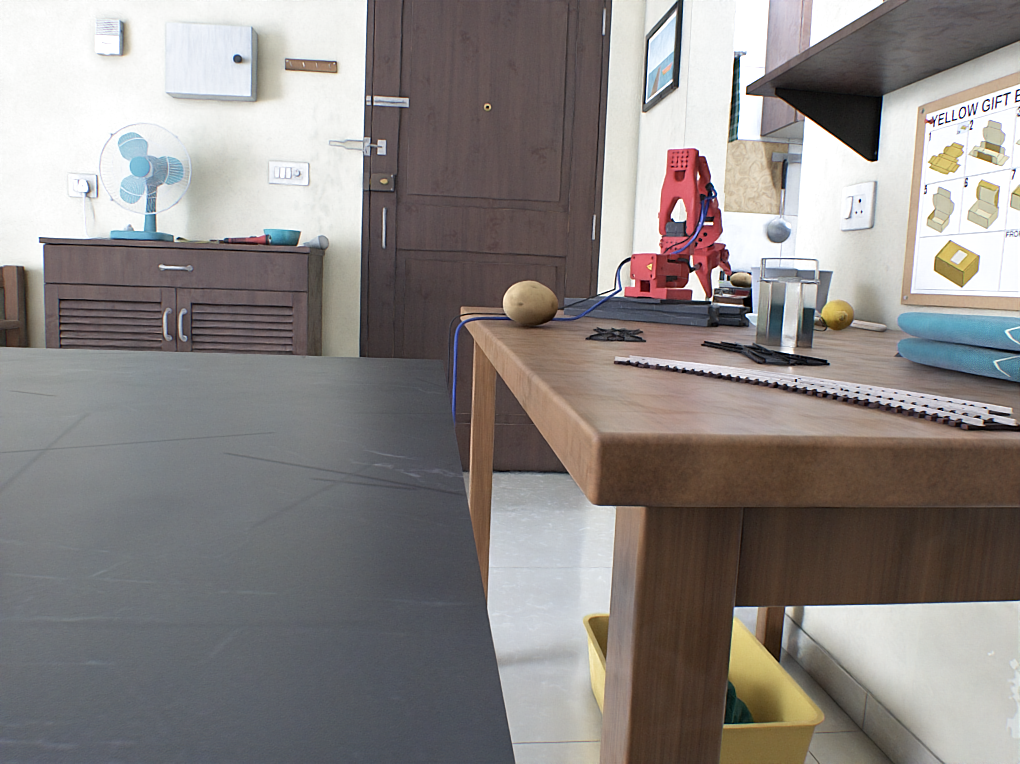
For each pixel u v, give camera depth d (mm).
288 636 206
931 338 578
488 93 3049
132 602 222
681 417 313
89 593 226
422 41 2997
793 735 1179
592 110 3096
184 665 188
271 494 339
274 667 189
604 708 359
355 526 301
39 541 267
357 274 3086
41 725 159
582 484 289
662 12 2828
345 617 220
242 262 2674
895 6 969
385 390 668
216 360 840
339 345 3116
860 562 334
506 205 3120
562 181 3130
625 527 332
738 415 324
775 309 759
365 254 3080
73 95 2887
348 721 167
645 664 317
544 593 1992
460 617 223
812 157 1670
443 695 180
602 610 1900
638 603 313
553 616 1855
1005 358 498
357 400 608
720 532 312
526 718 1408
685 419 309
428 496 347
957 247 1174
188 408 541
